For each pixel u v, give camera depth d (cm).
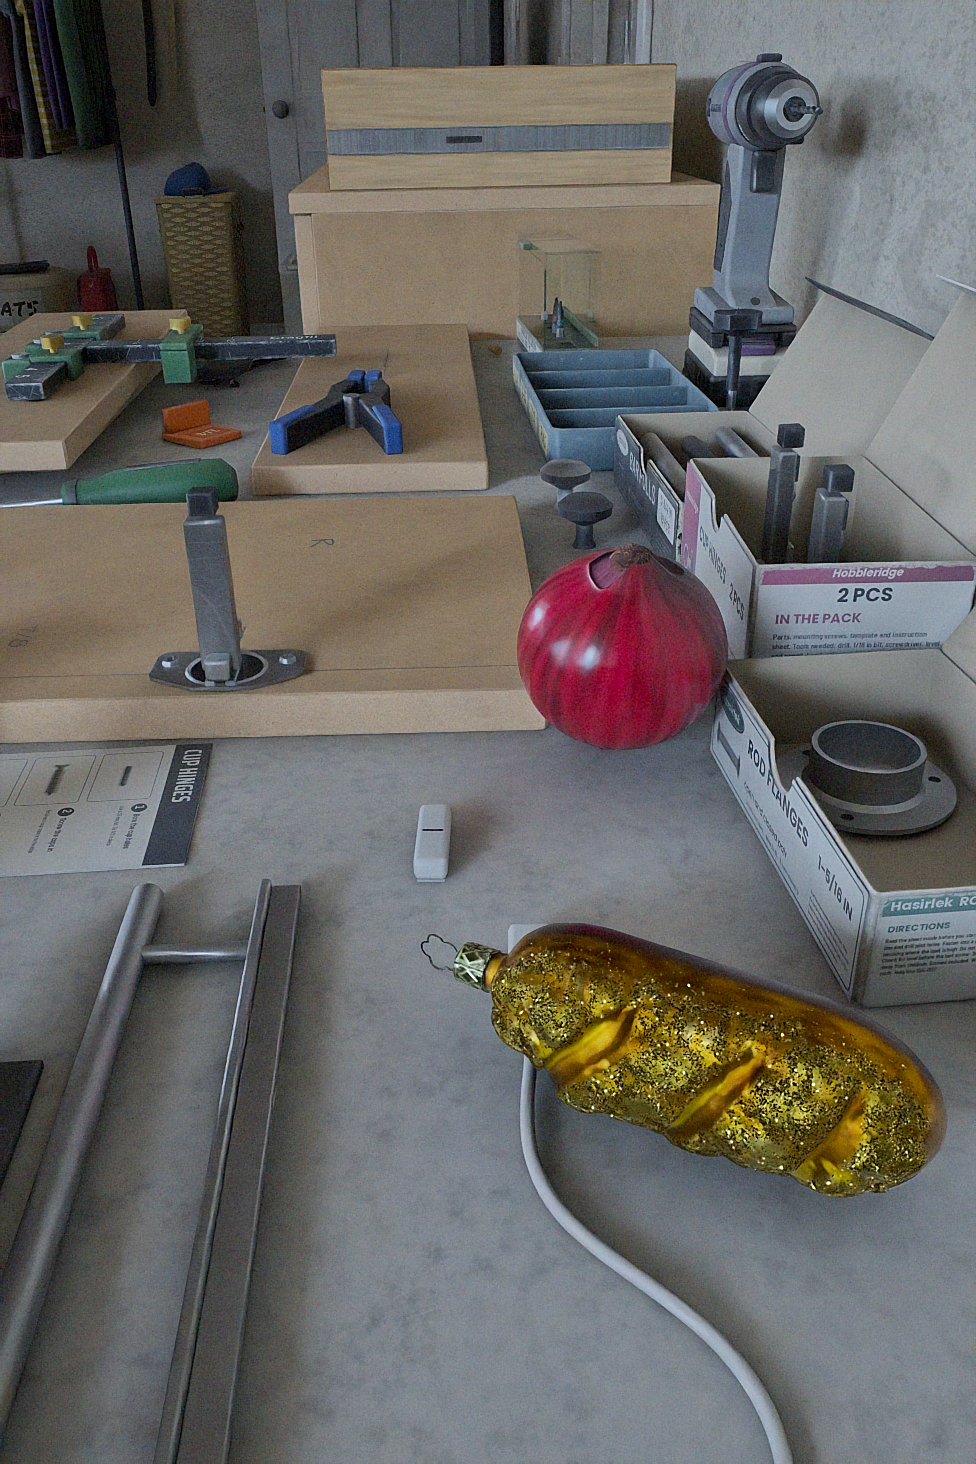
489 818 42.5
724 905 37.8
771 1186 28.1
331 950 36.1
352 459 77.5
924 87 80.3
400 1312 25.3
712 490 58.9
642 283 127.0
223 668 46.8
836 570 45.1
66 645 51.8
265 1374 24.1
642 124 122.3
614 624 40.5
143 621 54.0
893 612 45.9
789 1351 24.4
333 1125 29.9
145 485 71.6
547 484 78.5
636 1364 24.2
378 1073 31.5
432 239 123.9
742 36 123.7
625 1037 27.5
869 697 46.1
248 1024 32.2
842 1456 22.5
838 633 46.3
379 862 40.2
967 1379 23.8
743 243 94.8
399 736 48.0
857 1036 26.3
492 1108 30.4
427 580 58.0
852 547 60.0
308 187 128.4
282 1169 28.7
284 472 76.5
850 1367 24.1
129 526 66.1
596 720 41.8
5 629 53.5
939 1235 26.8
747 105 85.9
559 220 123.7
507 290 126.7
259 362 113.3
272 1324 25.1
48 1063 32.0
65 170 497.4
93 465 84.3
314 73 470.5
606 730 42.0
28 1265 25.4
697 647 41.1
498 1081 31.2
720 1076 26.6
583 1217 27.4
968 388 51.0
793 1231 27.0
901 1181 26.0
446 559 60.6
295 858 40.5
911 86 82.3
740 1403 23.5
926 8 79.5
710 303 96.3
